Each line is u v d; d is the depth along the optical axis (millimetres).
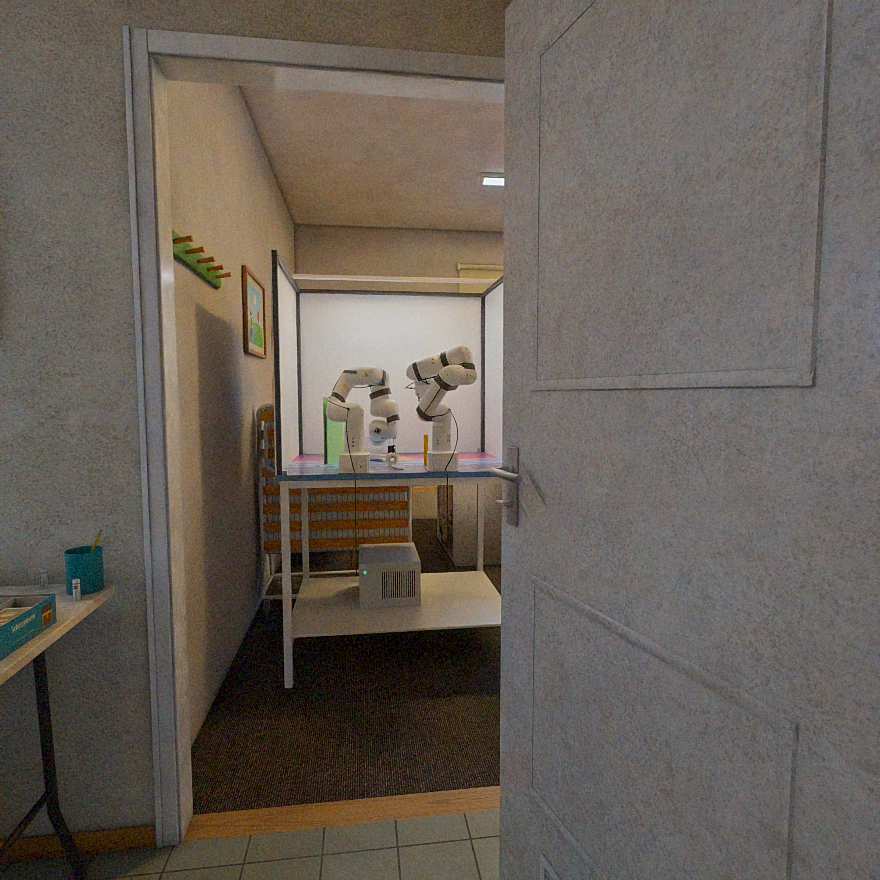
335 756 1926
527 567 1208
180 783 1546
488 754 1935
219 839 1566
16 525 1441
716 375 740
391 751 1952
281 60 1432
